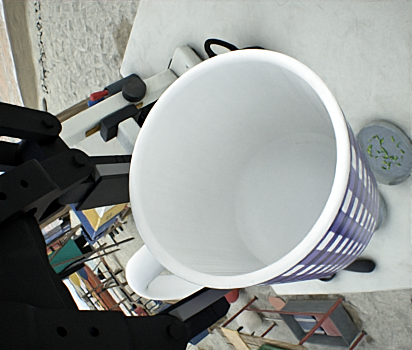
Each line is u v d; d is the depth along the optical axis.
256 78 0.135
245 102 0.156
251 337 2.267
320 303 2.156
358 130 0.454
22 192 0.091
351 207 0.107
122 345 0.083
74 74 3.696
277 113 0.167
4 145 0.125
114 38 2.512
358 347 2.129
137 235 5.252
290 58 0.111
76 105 1.726
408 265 0.493
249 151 0.195
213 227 0.173
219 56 0.127
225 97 0.150
